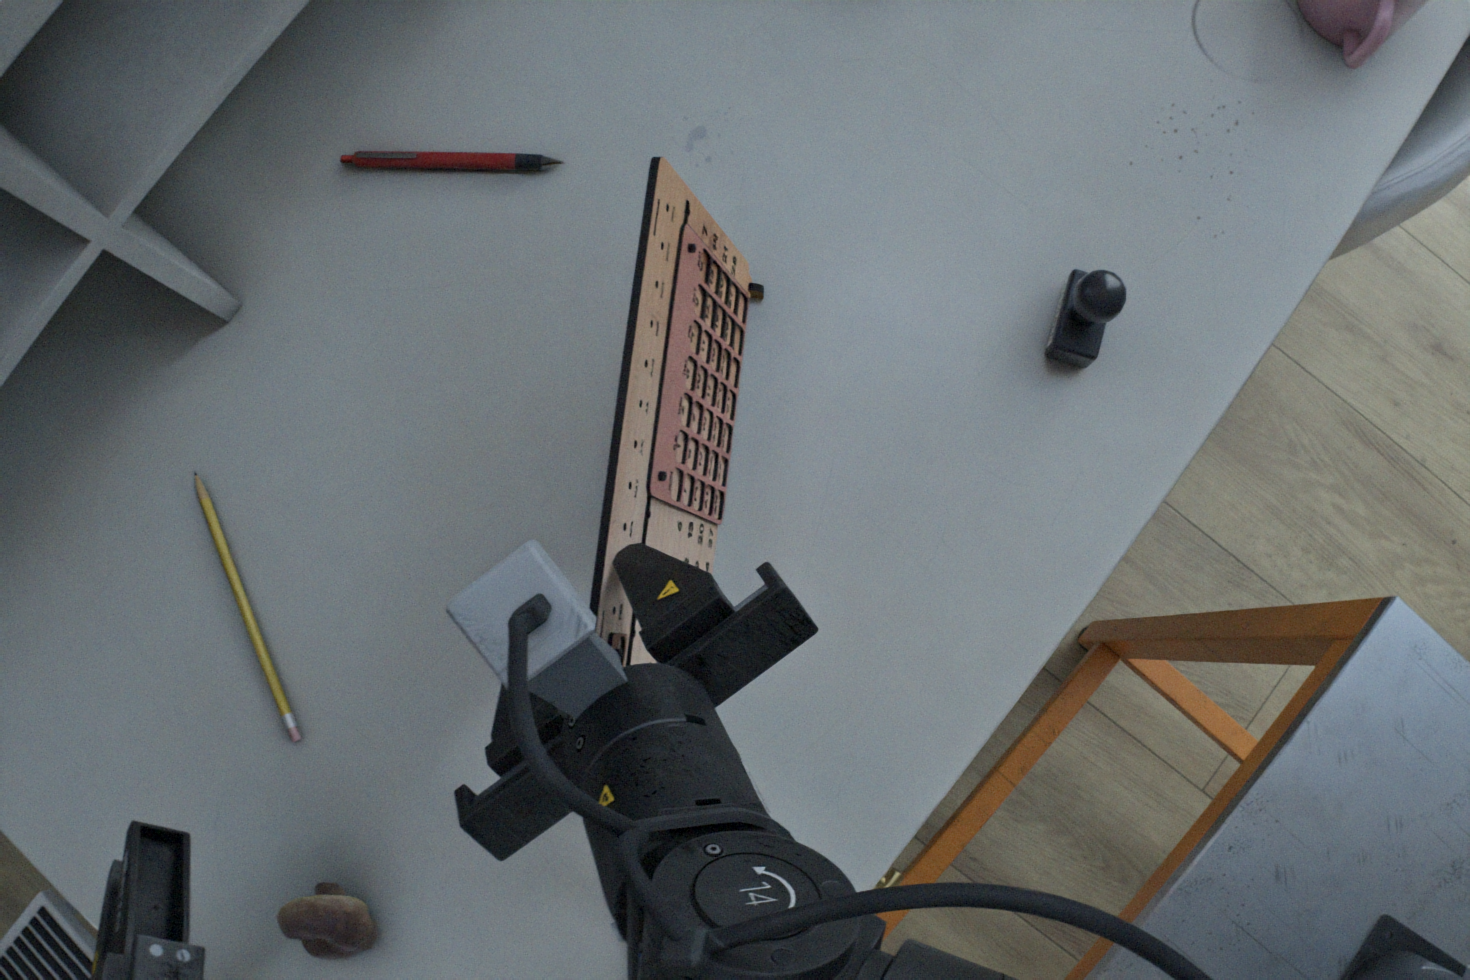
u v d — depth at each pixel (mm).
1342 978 622
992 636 655
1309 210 678
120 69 556
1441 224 1441
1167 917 634
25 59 561
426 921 648
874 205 690
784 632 439
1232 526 1405
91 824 663
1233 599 1393
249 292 701
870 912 278
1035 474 665
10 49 407
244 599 671
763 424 676
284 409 690
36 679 676
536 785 434
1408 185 759
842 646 658
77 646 678
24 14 401
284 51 722
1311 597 1388
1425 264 1435
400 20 721
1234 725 1244
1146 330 673
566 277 693
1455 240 1437
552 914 645
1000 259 682
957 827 1244
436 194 703
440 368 689
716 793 361
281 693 663
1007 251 683
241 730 667
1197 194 682
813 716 653
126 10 561
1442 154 756
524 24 716
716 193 695
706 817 340
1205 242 678
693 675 435
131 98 553
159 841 469
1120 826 1365
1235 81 690
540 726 438
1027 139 691
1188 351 670
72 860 661
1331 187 679
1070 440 667
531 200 700
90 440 694
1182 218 681
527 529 674
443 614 670
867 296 683
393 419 686
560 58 711
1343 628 688
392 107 713
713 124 701
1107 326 674
